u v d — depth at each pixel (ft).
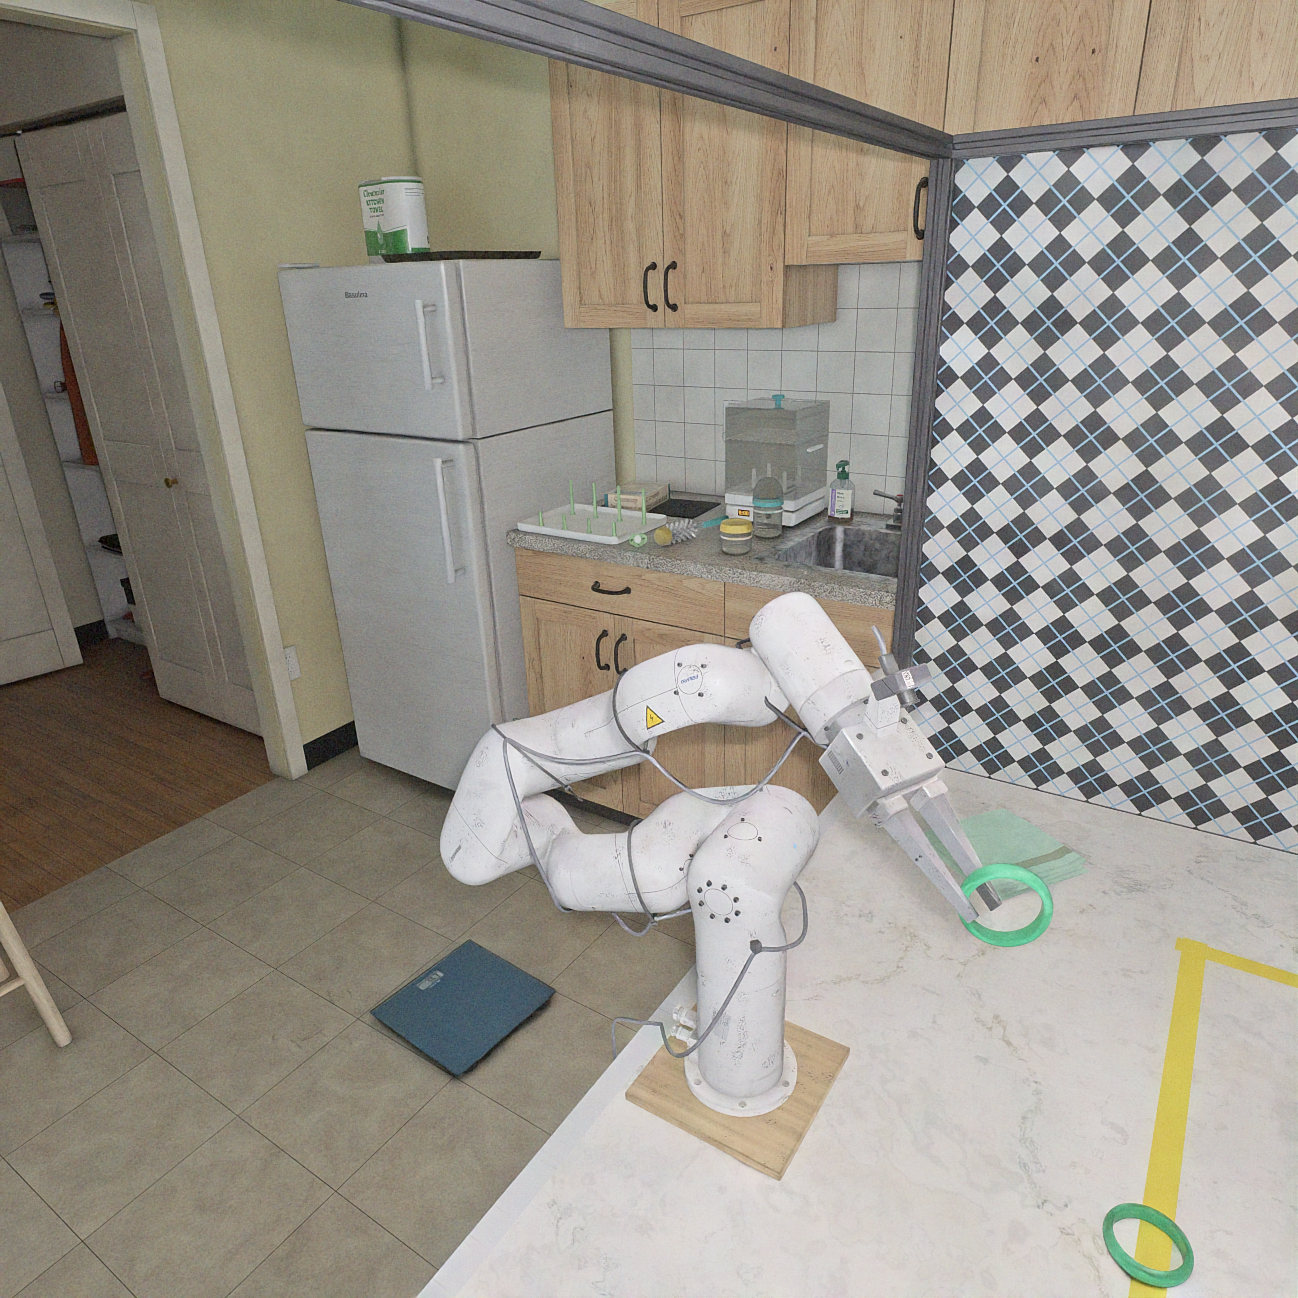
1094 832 4.692
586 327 8.126
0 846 9.041
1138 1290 2.596
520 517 8.549
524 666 9.017
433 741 9.390
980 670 5.026
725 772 7.748
